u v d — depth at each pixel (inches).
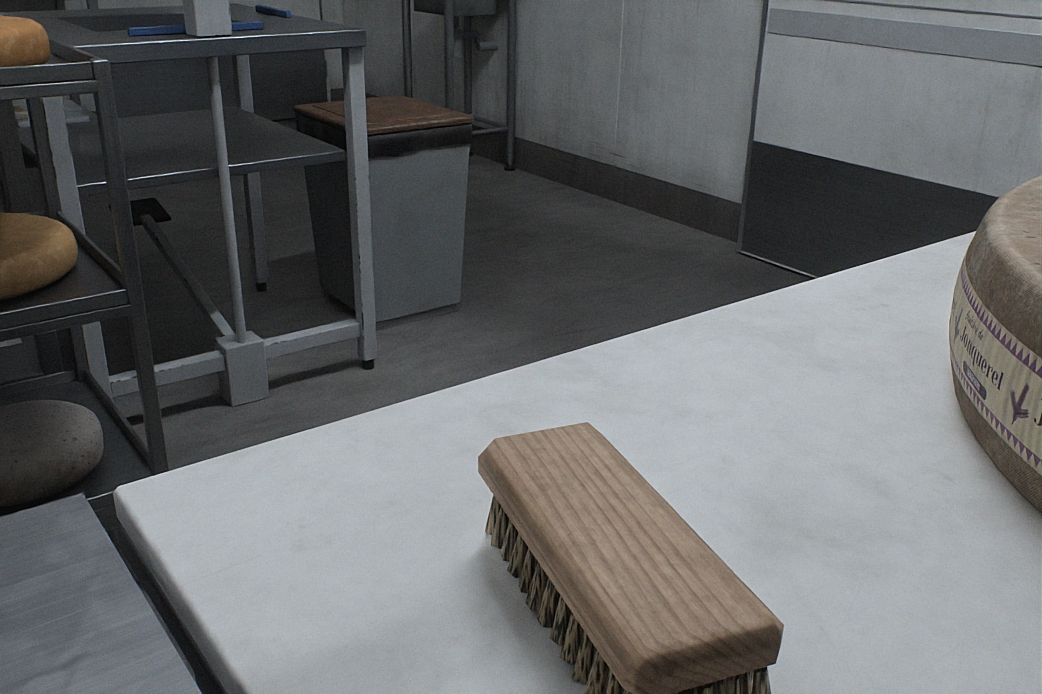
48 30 85.27
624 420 22.18
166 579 17.01
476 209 160.67
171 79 208.40
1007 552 17.72
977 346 20.59
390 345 109.56
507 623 15.76
